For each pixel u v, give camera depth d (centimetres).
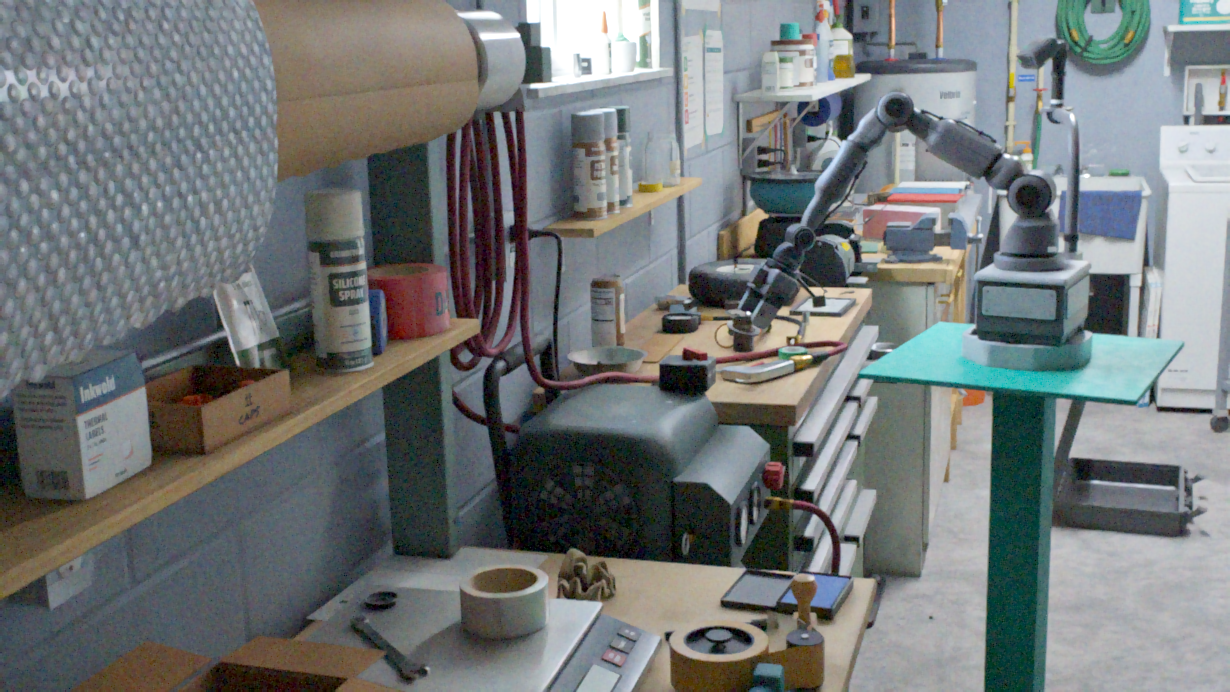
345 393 151.9
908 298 395.7
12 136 72.6
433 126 141.0
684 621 174.5
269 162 97.2
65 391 115.9
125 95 81.3
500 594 156.9
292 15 115.8
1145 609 385.1
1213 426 541.2
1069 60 623.4
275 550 175.2
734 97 417.3
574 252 282.7
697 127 377.3
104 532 113.3
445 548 196.7
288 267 175.9
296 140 114.1
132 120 82.1
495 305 222.6
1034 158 620.5
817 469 259.6
